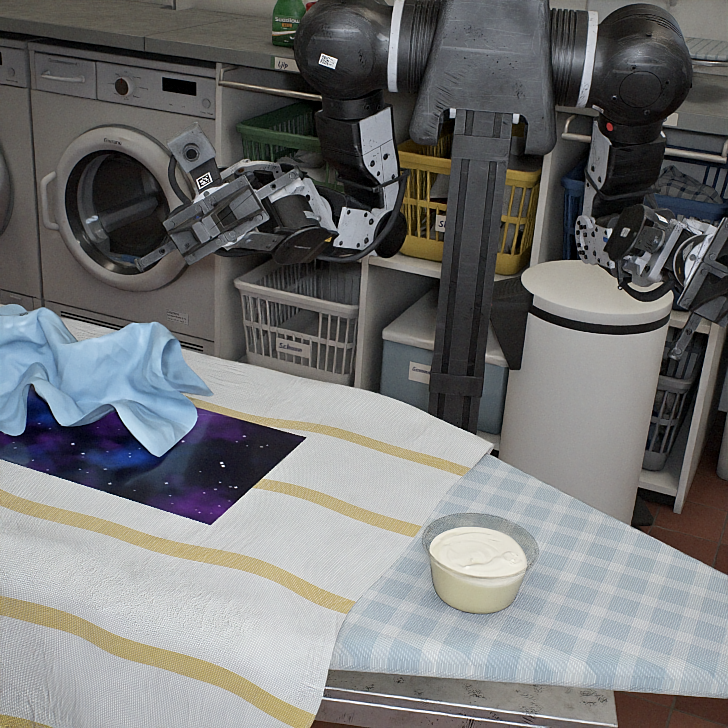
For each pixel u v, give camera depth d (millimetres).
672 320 2438
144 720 779
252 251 1240
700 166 2874
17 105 3034
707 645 754
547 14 1102
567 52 1122
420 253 2690
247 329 3101
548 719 1270
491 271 1243
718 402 3034
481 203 1213
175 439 957
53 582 770
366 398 1042
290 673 721
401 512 883
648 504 2629
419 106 1151
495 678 742
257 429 993
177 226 1006
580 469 2248
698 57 2272
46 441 950
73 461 922
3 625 801
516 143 3053
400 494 908
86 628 765
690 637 761
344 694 1292
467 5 1103
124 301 3126
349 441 985
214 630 733
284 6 2645
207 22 2978
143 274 3010
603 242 1239
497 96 1135
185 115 2828
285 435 986
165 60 2815
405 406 1033
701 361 2619
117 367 1008
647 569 832
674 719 1965
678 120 2263
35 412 996
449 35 1116
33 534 812
